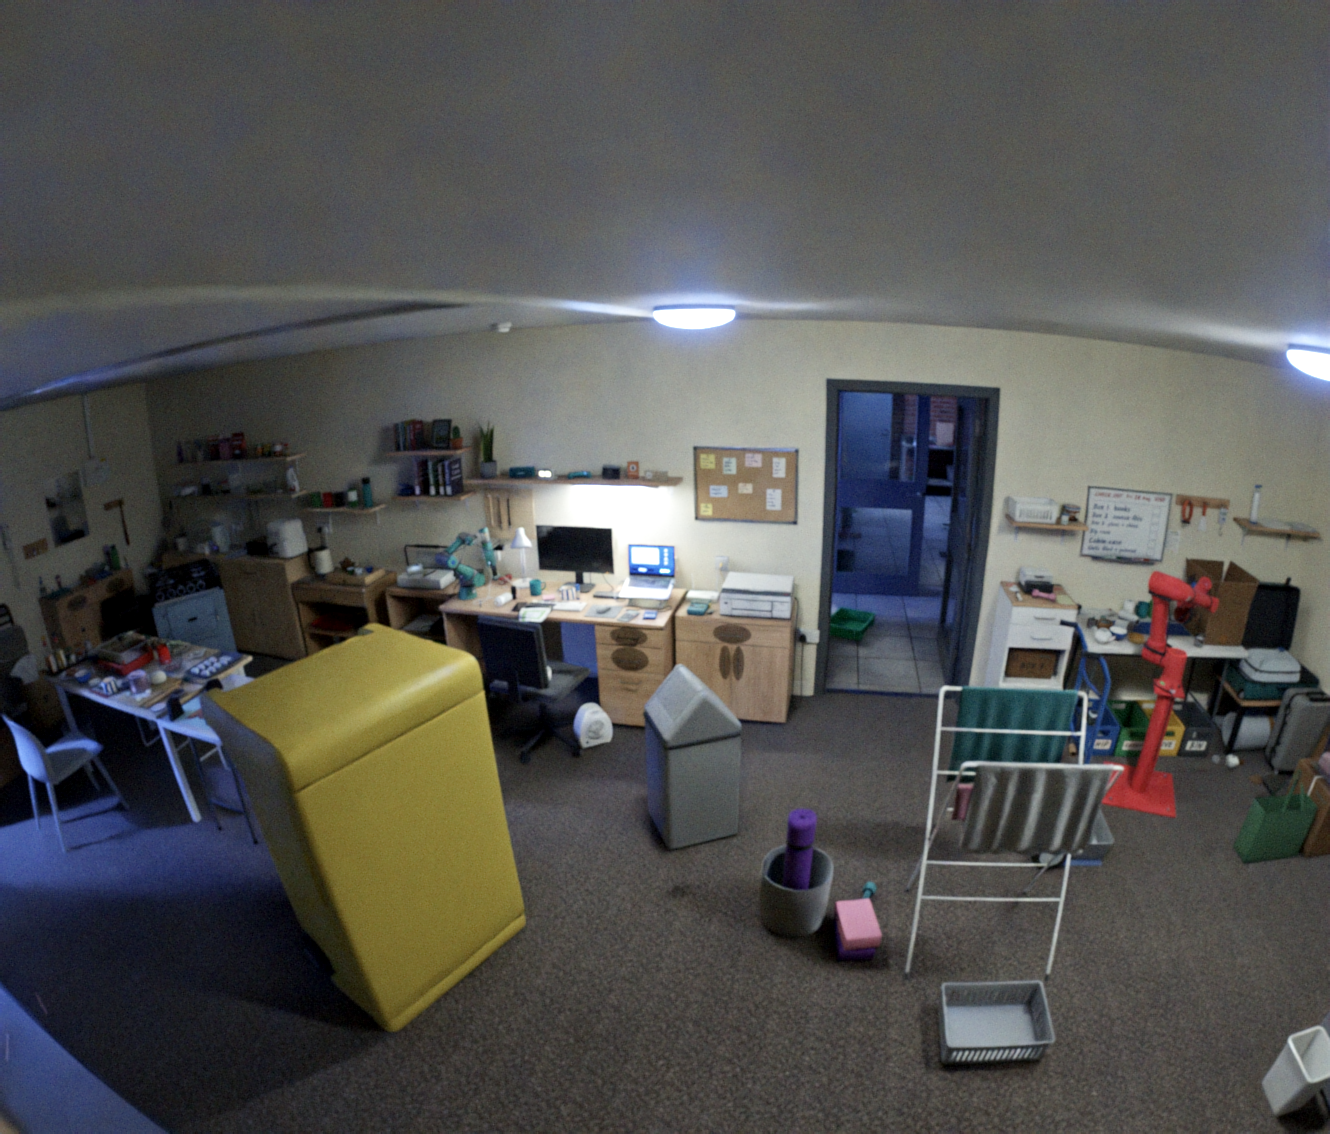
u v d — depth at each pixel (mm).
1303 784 2700
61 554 4632
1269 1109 1376
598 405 4492
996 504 4093
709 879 3098
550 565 4731
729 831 3374
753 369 4196
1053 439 3880
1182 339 2266
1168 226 493
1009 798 2083
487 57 253
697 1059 2145
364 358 4769
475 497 4907
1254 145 247
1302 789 2496
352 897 2004
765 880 2704
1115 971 2254
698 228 775
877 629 5825
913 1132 1759
